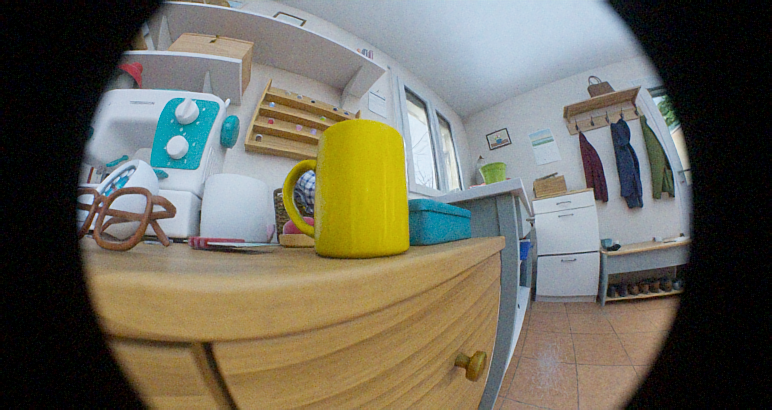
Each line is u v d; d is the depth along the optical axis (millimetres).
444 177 1255
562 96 936
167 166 115
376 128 103
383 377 70
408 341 87
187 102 114
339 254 92
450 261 113
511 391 342
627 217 520
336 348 59
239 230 167
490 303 201
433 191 1128
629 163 434
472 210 418
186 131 134
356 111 798
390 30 864
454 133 1640
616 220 620
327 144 104
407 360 84
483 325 179
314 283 53
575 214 862
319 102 650
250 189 187
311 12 610
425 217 187
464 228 273
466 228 281
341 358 59
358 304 62
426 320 100
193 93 132
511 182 312
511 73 1102
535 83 1108
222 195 154
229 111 392
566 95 894
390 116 977
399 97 1077
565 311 725
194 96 134
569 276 848
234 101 385
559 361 359
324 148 106
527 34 605
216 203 149
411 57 1146
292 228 203
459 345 130
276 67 509
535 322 778
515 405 265
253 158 464
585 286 707
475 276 163
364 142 99
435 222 199
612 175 642
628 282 429
